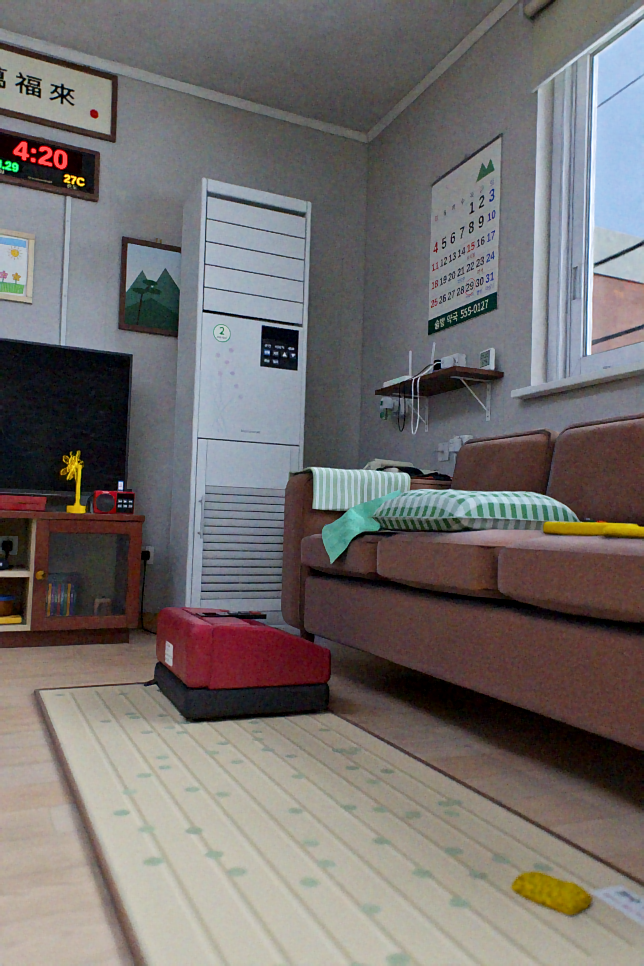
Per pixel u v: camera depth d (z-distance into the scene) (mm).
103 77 3136
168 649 1816
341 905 884
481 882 953
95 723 1628
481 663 1435
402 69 3132
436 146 3111
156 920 840
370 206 3614
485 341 2739
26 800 1206
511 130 2673
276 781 1294
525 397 2483
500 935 833
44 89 3044
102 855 989
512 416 2579
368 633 1839
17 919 855
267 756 1430
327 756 1441
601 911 895
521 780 1371
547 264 2548
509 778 1379
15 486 2762
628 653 1123
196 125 3309
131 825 1094
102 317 3111
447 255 2980
